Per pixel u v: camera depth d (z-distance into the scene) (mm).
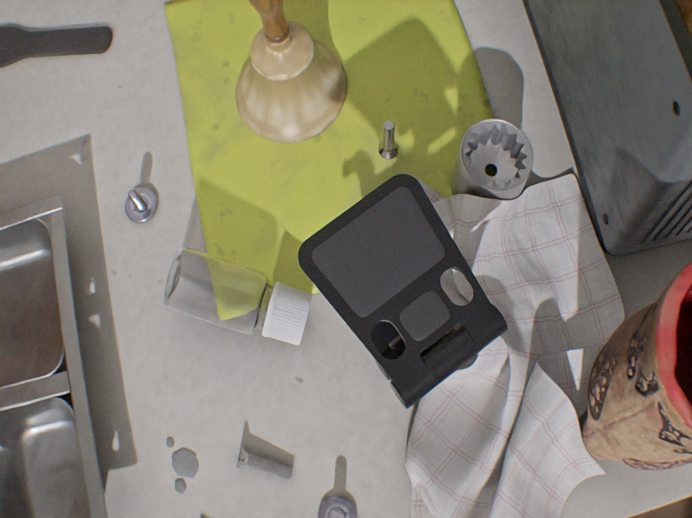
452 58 573
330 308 521
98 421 502
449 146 551
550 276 518
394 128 518
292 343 498
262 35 517
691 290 362
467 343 404
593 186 485
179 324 520
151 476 490
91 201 550
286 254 531
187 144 560
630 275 520
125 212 546
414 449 473
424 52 575
